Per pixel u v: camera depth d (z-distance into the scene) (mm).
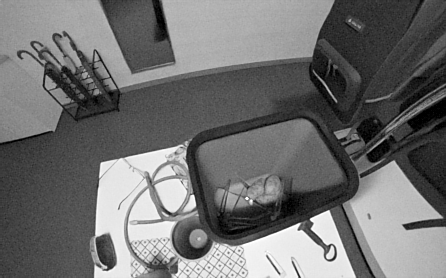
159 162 625
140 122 1883
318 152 357
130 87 2125
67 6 1235
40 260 1172
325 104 1923
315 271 422
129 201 554
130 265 449
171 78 2171
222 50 2010
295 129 391
